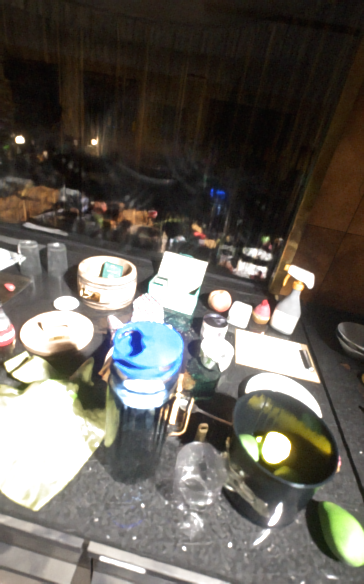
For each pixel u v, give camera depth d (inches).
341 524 16.72
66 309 32.72
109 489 18.13
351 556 15.78
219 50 118.80
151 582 20.52
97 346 29.25
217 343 30.80
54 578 20.75
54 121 90.29
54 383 20.79
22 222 49.22
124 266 38.63
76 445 19.97
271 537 17.42
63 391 20.67
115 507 17.34
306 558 16.81
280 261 39.60
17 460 18.41
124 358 13.67
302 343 36.34
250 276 46.28
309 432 20.06
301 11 86.46
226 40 113.60
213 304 37.96
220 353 30.78
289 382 28.27
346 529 16.45
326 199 35.90
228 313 39.55
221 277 43.23
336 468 16.23
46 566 21.21
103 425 21.49
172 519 17.32
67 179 155.56
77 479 18.30
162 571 16.53
